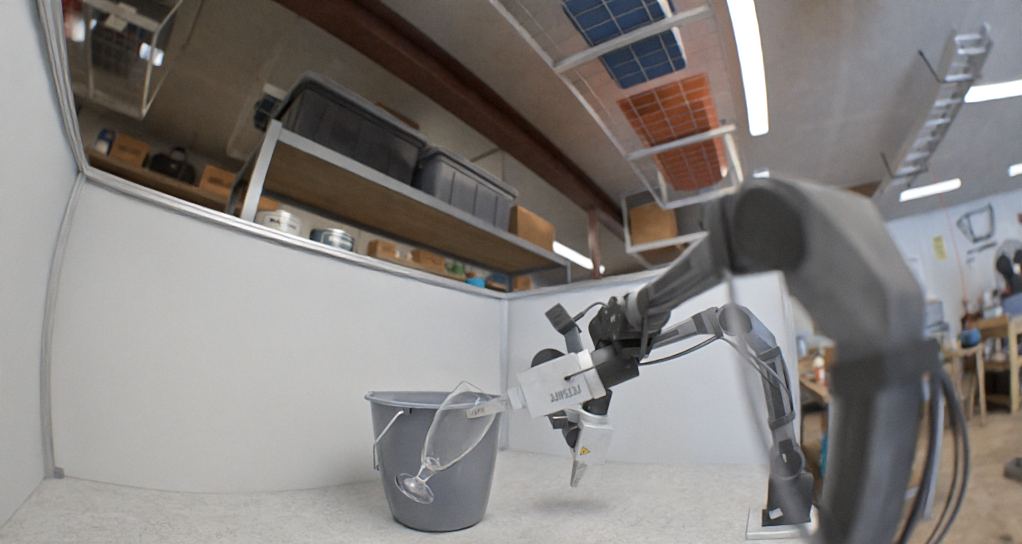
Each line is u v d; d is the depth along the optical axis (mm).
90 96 789
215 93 1821
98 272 367
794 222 150
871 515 83
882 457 91
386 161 1281
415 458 566
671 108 1520
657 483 799
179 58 1405
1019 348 1086
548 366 441
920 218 3713
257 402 634
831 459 119
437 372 1112
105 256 386
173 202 530
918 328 104
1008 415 834
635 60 1252
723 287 1006
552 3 1553
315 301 818
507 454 1201
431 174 1524
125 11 556
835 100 1953
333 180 1192
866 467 96
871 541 77
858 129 2203
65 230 288
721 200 215
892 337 103
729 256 200
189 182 2207
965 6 632
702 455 903
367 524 546
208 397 540
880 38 1273
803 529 74
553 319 453
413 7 1531
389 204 1409
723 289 1004
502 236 1726
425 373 1071
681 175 2148
